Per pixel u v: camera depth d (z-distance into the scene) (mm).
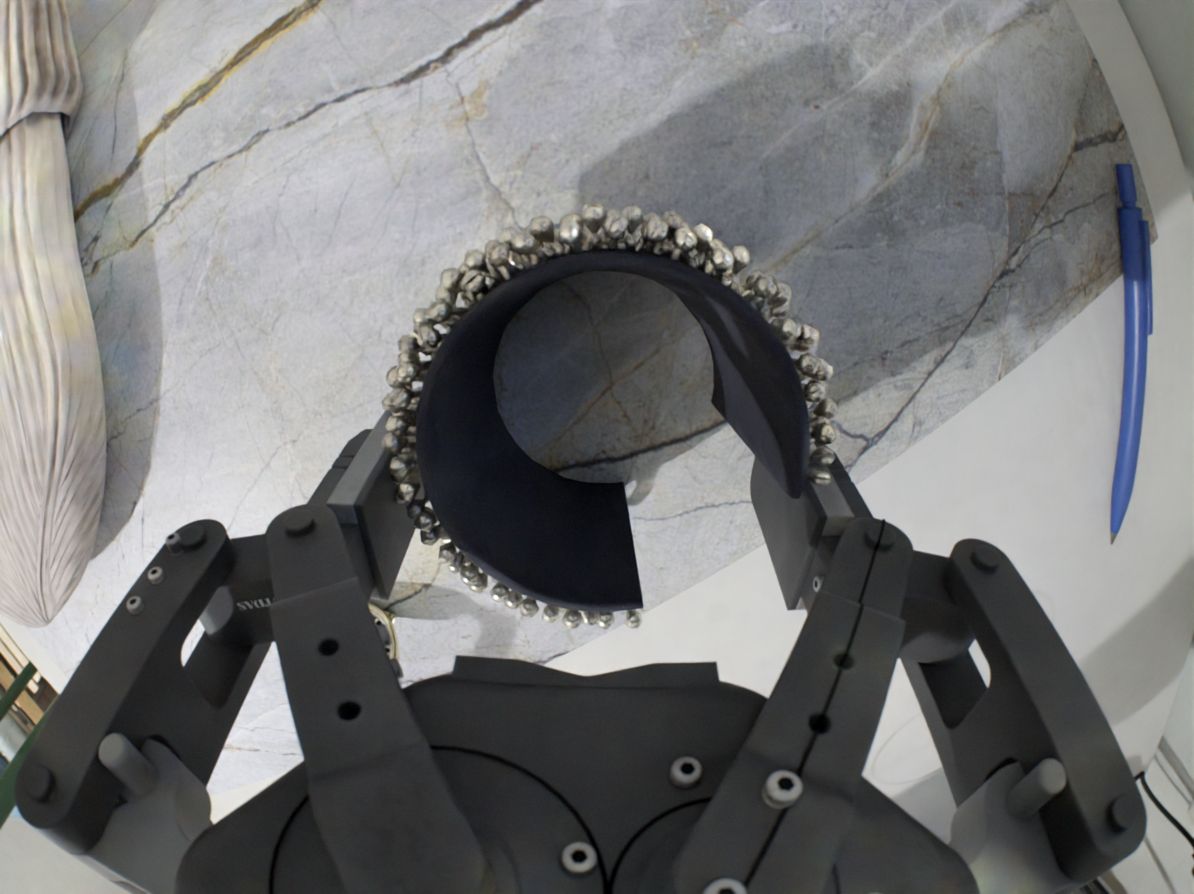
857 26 103
